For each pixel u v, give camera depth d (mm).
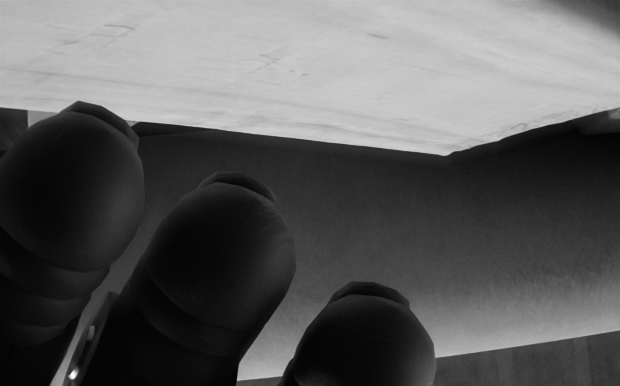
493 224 291
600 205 296
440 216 290
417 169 295
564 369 2962
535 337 316
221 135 309
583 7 152
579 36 160
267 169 292
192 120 187
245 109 184
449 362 2957
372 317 86
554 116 228
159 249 84
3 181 72
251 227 83
